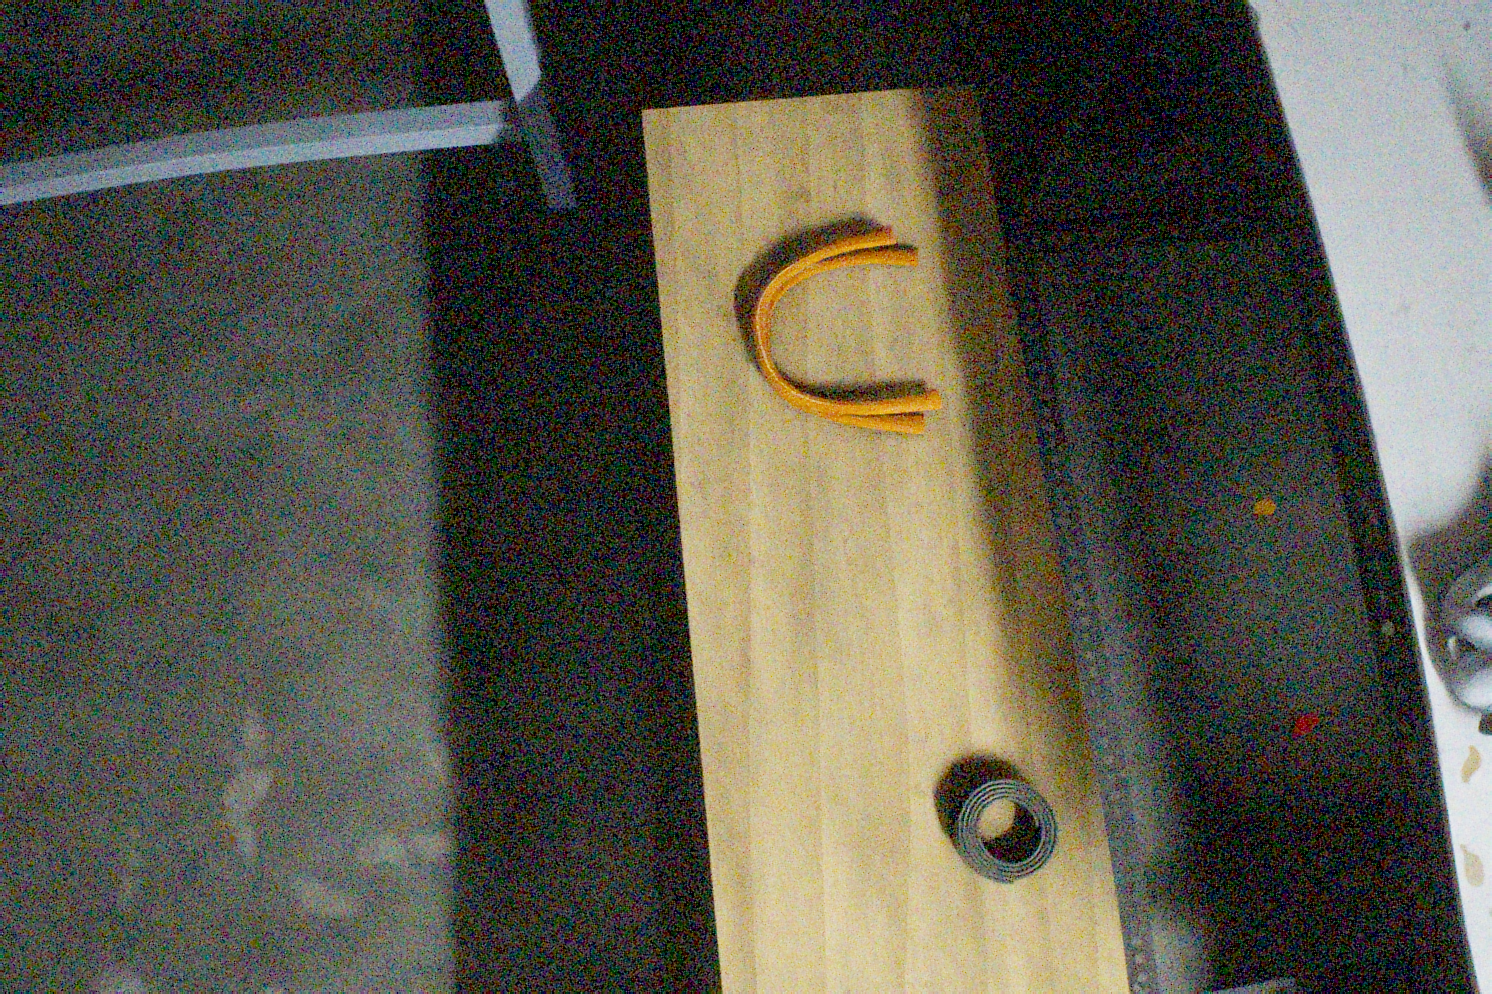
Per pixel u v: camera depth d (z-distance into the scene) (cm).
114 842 124.5
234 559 133.0
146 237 143.4
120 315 140.6
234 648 130.3
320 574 132.6
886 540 87.3
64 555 132.8
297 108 148.3
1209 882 124.9
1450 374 59.3
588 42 151.1
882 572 86.7
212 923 122.6
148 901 123.0
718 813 82.1
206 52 150.6
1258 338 141.4
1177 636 131.9
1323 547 134.7
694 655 84.9
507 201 145.0
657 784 127.0
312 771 127.0
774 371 88.5
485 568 133.0
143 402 137.7
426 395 138.3
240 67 150.0
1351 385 60.1
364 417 137.5
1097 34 90.0
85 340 139.8
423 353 139.7
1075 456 137.3
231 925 122.6
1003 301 92.5
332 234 143.6
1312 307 63.3
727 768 82.9
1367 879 124.9
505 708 129.0
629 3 152.7
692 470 88.6
